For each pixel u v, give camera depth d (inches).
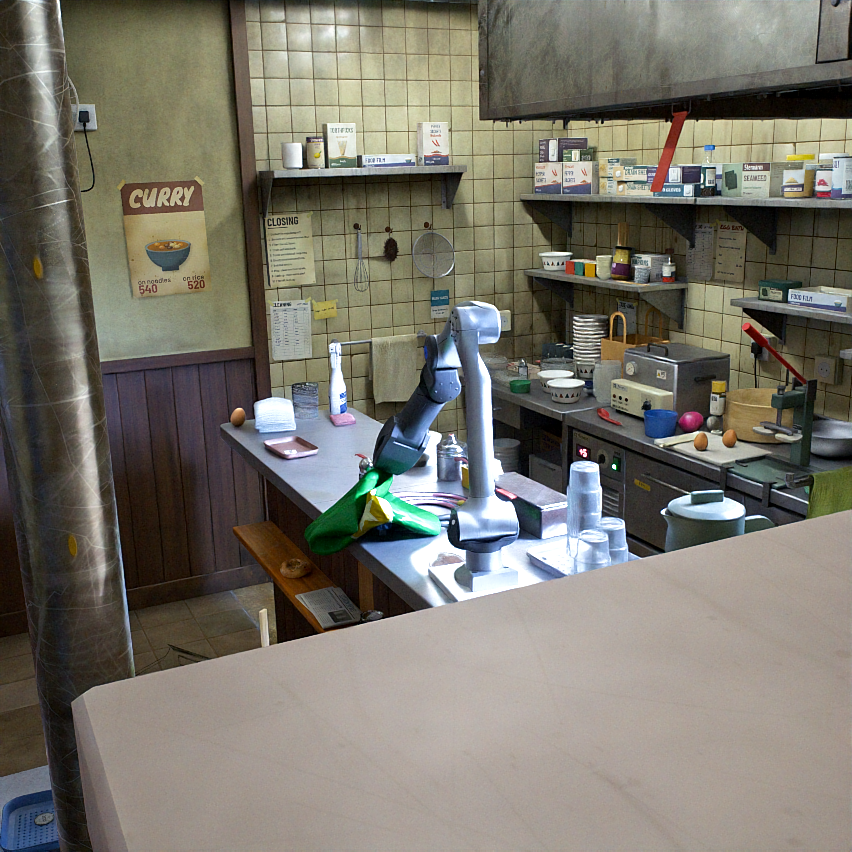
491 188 167.96
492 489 67.74
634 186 146.17
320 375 161.75
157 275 146.79
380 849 5.17
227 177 148.27
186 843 5.26
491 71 50.89
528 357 178.63
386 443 78.70
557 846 5.16
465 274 169.40
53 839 44.03
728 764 5.82
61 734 7.63
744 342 140.20
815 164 117.47
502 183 168.63
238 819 5.45
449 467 92.88
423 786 5.69
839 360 124.47
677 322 151.17
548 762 5.89
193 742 6.20
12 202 6.59
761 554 8.90
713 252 143.37
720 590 8.18
